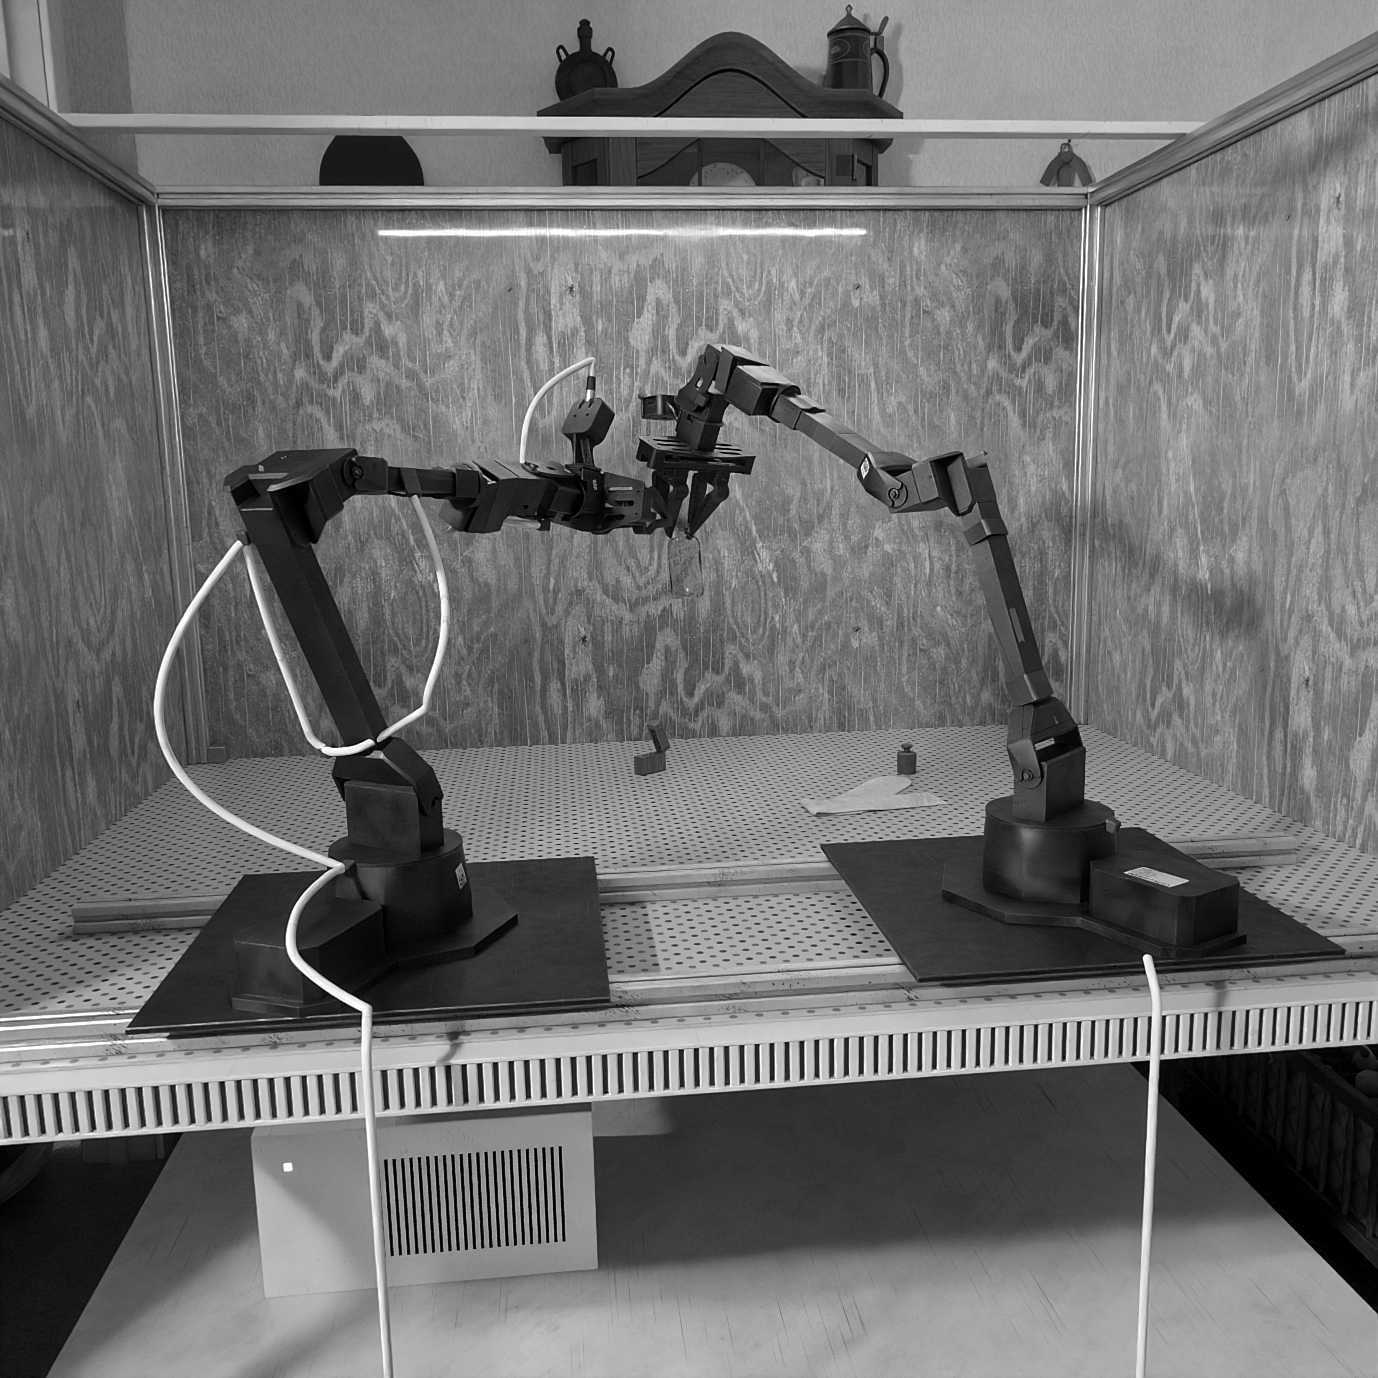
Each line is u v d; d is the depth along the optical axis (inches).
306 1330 56.80
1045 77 96.96
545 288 78.28
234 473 39.83
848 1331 55.94
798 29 94.67
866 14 94.94
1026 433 83.14
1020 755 46.21
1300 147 59.26
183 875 57.11
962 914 45.90
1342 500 57.16
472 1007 38.90
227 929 46.05
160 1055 39.13
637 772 74.27
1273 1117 76.24
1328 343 57.73
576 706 82.96
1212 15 97.35
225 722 80.65
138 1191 84.15
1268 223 62.12
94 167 64.81
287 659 80.41
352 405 78.21
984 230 80.60
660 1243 62.64
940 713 85.78
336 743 81.65
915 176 97.29
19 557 55.75
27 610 56.38
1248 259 64.00
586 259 78.25
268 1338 56.33
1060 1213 64.40
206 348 76.72
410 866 43.23
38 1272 75.70
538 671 82.29
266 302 76.65
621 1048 39.16
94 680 64.16
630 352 79.49
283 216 75.93
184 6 90.46
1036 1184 67.05
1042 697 46.77
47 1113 37.52
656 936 48.26
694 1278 59.86
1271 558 63.01
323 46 91.77
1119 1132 72.08
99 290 67.12
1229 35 97.73
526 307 78.35
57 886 55.94
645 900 52.12
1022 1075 79.08
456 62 92.80
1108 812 47.35
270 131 63.09
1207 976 42.80
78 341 63.81
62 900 54.03
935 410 82.22
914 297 80.84
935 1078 78.95
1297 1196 80.31
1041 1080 78.39
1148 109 98.10
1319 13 90.93
